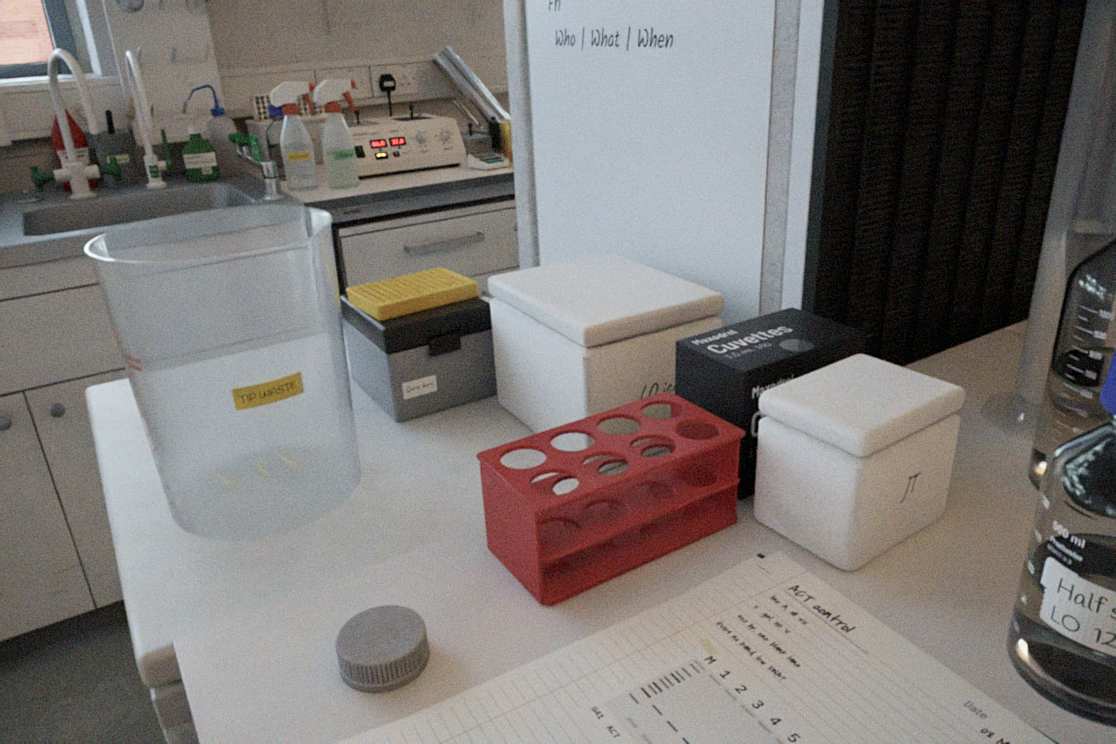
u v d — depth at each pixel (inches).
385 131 78.25
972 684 16.61
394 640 17.52
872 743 15.28
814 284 28.94
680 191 33.97
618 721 16.07
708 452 22.70
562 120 40.28
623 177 37.13
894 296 31.70
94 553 68.29
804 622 18.44
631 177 36.61
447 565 21.17
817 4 26.00
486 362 35.99
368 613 18.37
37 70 90.24
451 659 17.99
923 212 31.01
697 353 23.27
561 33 38.51
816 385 21.09
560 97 39.93
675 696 16.60
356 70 92.74
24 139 80.27
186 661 18.27
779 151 28.90
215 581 25.09
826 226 28.18
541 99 41.46
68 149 73.00
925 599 19.08
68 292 61.18
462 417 34.94
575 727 15.98
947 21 28.32
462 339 34.96
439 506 28.51
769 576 20.01
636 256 37.77
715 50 30.26
